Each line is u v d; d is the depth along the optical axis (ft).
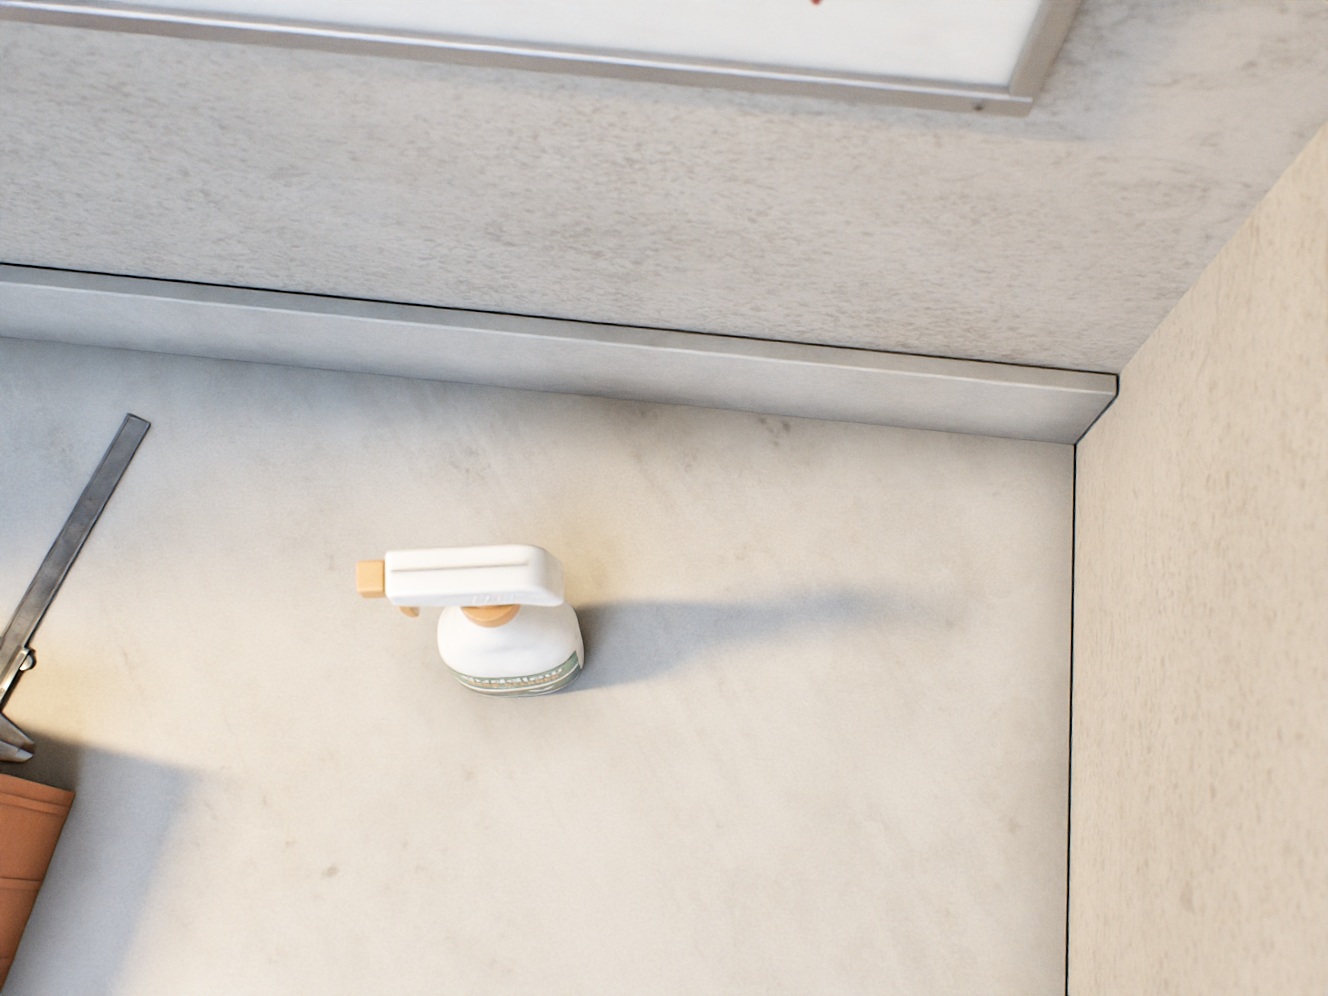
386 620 2.882
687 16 1.771
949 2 1.692
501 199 2.353
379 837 2.747
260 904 2.706
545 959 2.678
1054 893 2.723
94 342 3.042
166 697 2.829
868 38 1.774
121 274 2.809
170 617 2.881
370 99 2.103
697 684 2.845
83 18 1.882
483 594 2.170
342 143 2.234
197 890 2.713
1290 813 1.797
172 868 2.726
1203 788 2.099
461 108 2.100
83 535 2.924
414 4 1.806
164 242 2.648
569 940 2.689
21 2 1.870
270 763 2.790
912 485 2.982
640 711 2.827
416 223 2.467
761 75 1.846
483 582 2.158
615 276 2.584
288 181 2.371
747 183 2.219
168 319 2.873
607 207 2.341
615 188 2.278
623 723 2.820
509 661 2.537
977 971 2.677
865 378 2.783
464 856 2.737
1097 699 2.679
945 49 1.779
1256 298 2.090
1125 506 2.628
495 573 2.163
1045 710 2.834
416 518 2.951
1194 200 2.129
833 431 3.019
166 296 2.782
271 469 2.982
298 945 2.683
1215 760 2.064
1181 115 1.927
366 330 2.819
